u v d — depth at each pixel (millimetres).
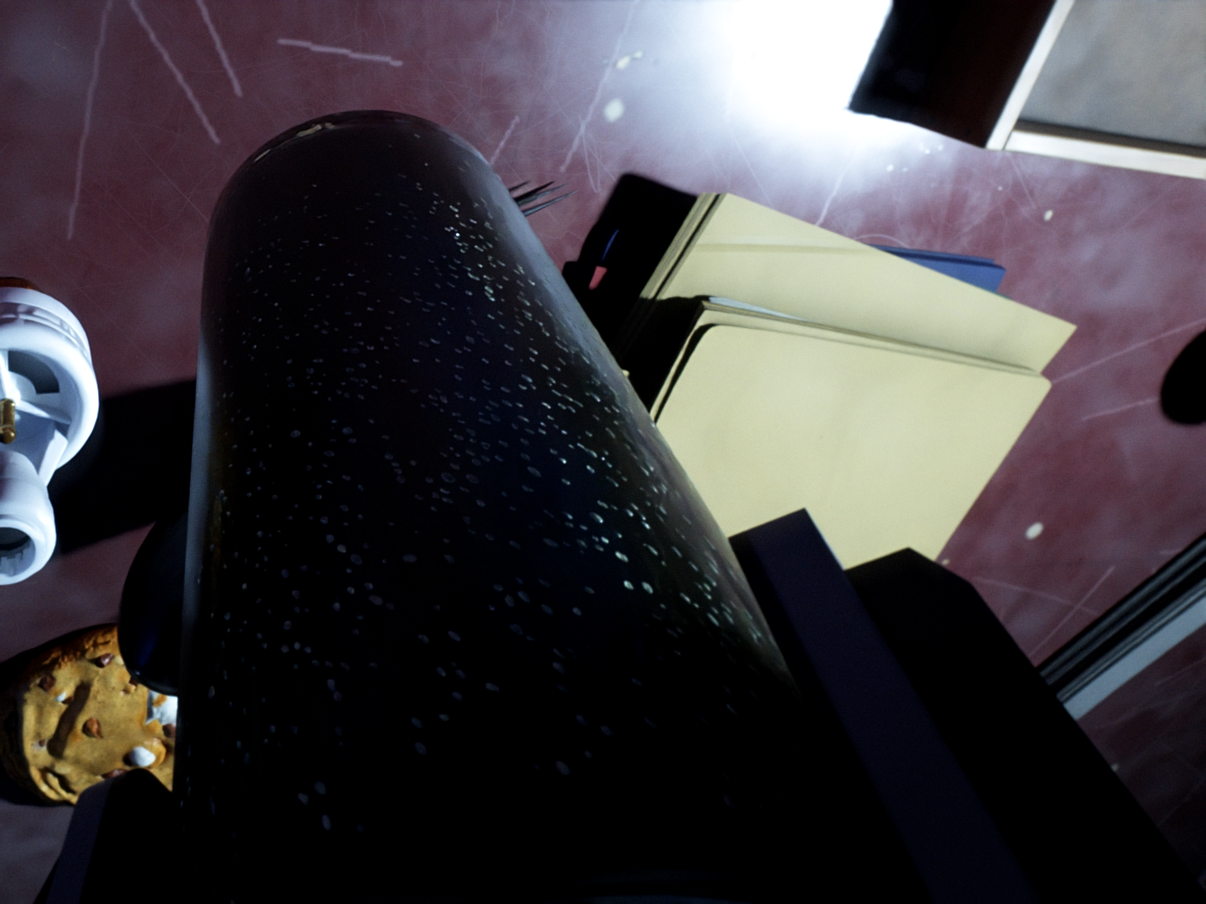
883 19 374
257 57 340
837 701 67
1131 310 454
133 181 350
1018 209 420
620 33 359
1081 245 434
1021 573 514
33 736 421
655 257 393
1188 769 614
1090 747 60
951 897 55
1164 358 470
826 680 69
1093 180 421
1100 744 588
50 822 468
